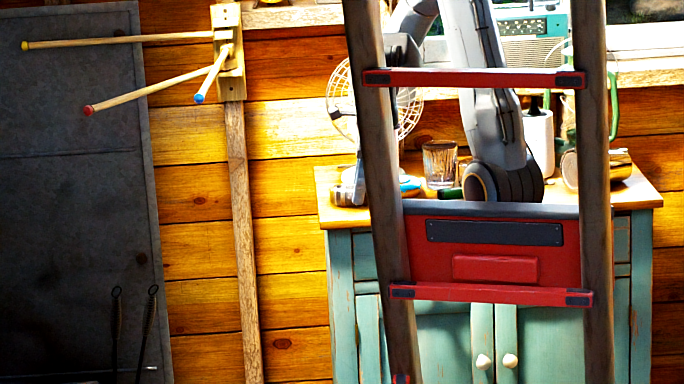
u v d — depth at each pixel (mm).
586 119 2516
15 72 3528
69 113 3565
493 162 2814
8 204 3626
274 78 3749
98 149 3594
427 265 2853
